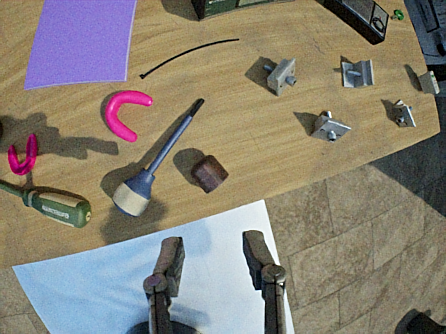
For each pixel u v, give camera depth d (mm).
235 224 392
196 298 397
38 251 270
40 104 252
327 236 1172
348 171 1149
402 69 322
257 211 395
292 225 1134
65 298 363
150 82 272
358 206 1182
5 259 261
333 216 1164
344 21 298
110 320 380
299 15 288
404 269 1318
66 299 363
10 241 261
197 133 287
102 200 278
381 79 316
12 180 255
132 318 385
